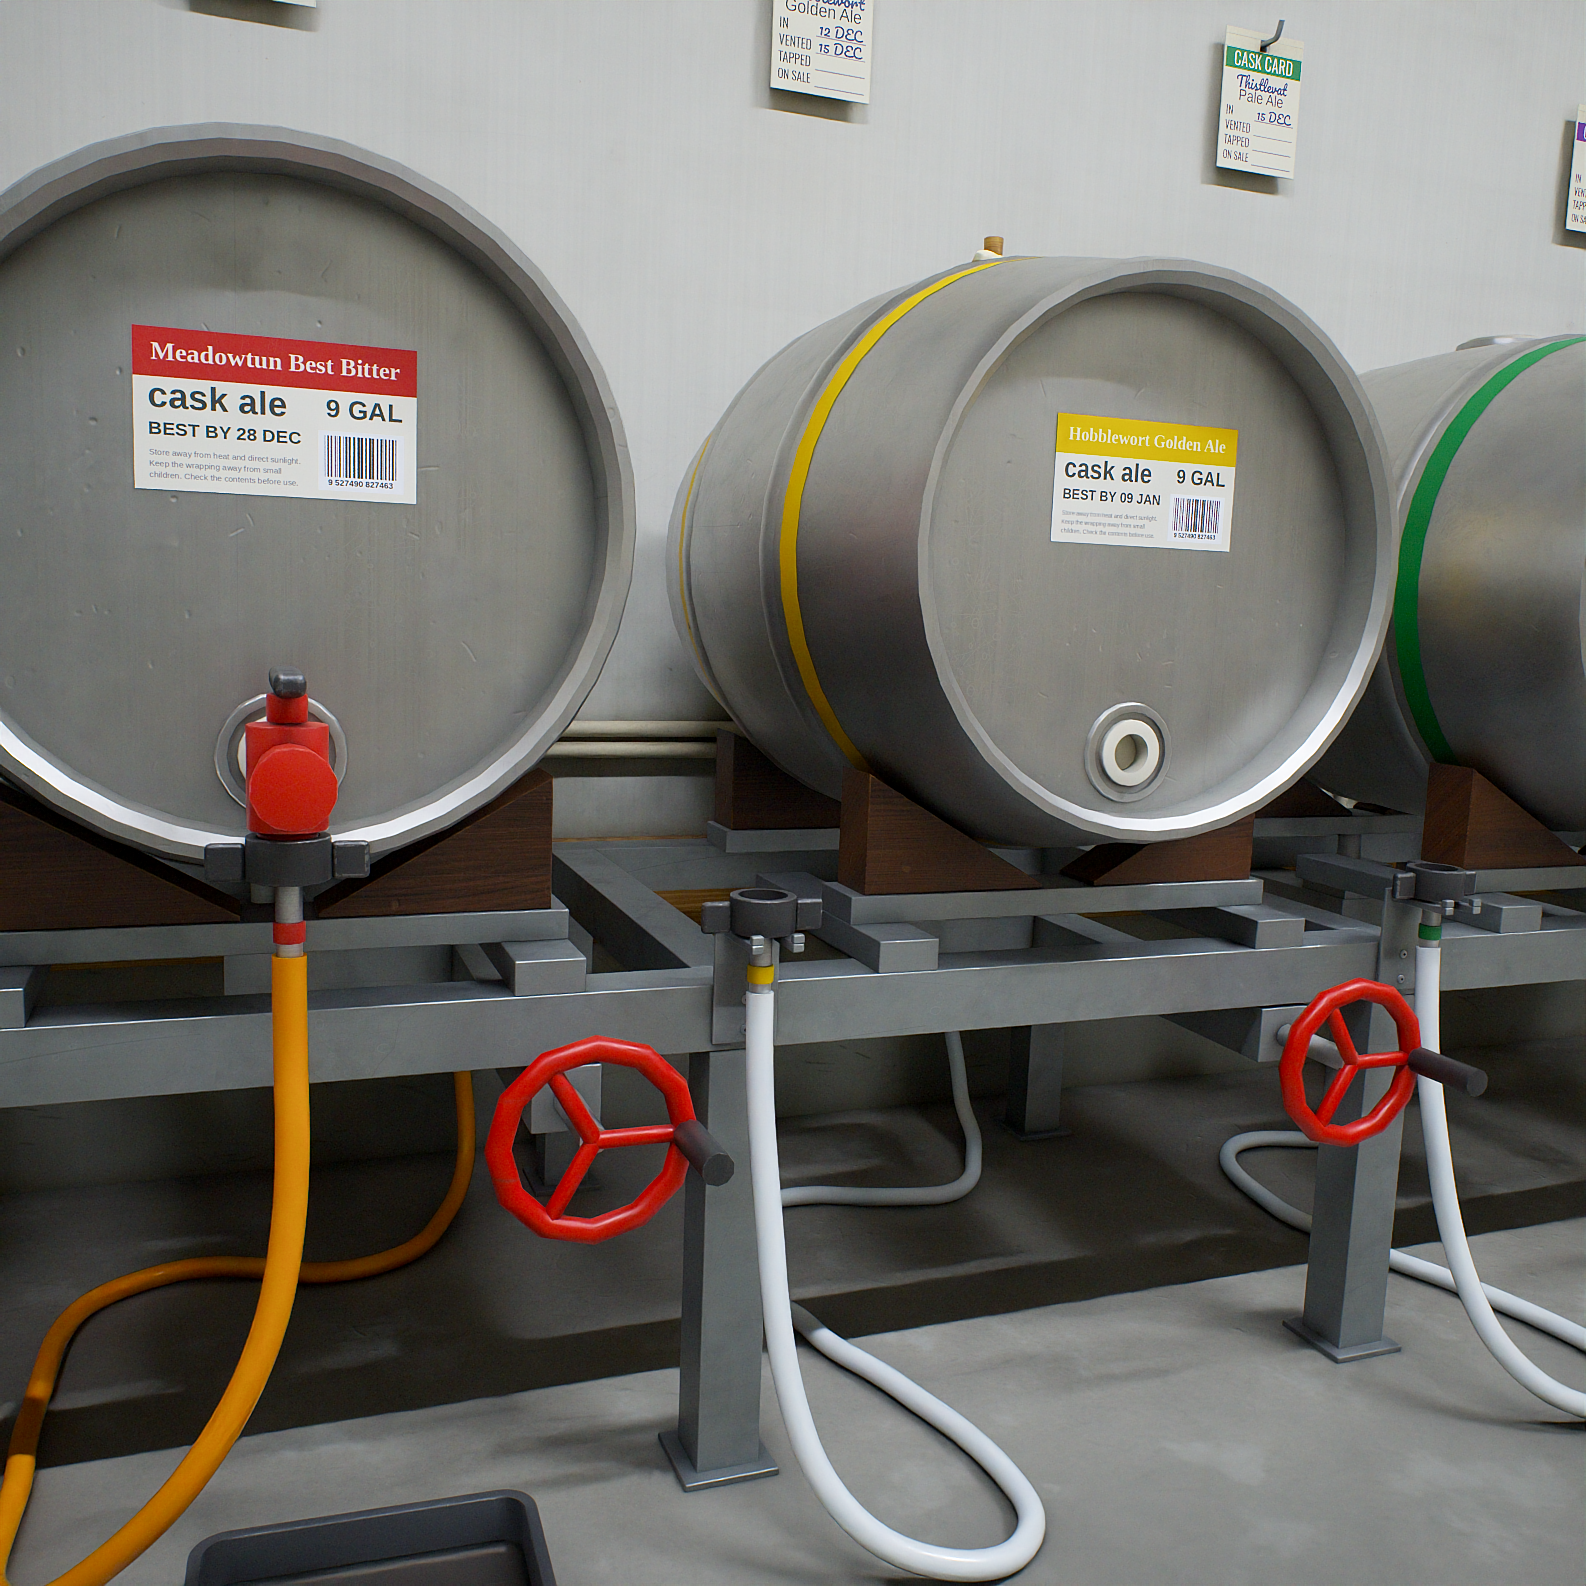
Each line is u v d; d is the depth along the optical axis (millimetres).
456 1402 952
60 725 685
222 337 688
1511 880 1114
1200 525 901
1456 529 1055
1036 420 851
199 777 711
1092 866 1000
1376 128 1600
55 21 1136
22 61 1132
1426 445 1102
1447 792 1113
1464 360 1158
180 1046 734
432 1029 780
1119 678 896
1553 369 1070
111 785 697
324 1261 1142
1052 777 888
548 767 1362
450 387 729
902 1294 1125
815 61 1344
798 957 1484
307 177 686
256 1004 762
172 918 770
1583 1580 814
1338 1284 1055
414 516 731
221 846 651
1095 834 868
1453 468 1071
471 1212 1243
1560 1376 1037
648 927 974
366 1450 895
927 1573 777
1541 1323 1098
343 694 730
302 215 693
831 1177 1349
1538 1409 992
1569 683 1000
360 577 726
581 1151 749
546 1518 836
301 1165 677
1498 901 1075
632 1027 822
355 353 710
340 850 669
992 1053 1585
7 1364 975
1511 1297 1124
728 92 1336
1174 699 913
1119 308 861
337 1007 762
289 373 700
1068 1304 1119
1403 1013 937
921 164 1413
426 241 715
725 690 1091
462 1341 1029
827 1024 866
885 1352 1037
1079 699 887
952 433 794
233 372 691
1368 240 1617
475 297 727
